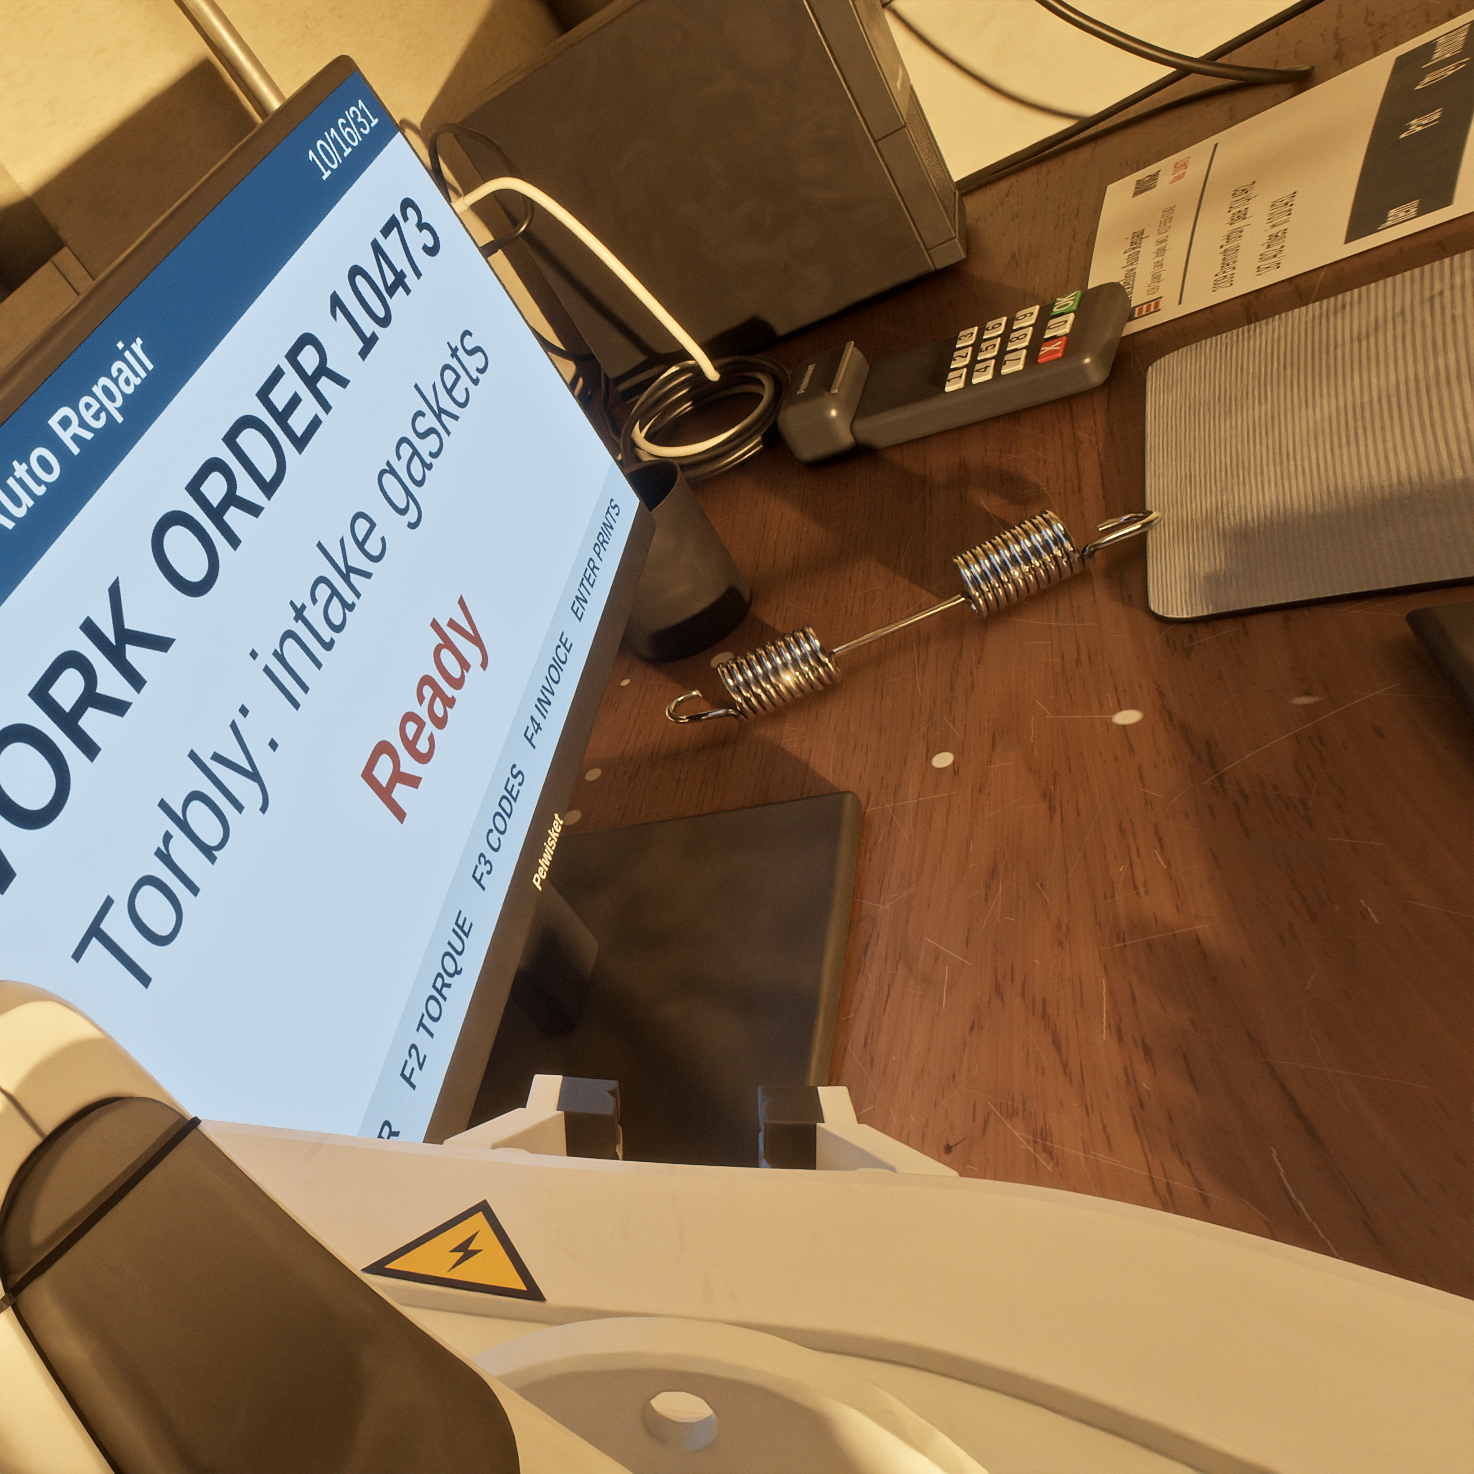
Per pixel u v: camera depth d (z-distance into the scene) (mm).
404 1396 57
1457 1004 343
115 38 751
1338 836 380
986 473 612
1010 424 627
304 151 478
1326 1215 322
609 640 555
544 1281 129
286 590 406
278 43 880
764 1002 460
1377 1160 326
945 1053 400
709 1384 92
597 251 766
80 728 331
